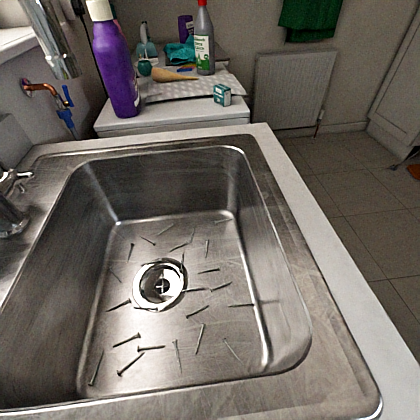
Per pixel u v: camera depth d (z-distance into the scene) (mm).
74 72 212
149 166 514
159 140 530
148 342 414
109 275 512
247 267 508
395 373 211
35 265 328
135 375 380
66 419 197
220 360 390
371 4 1530
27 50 549
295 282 276
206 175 549
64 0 773
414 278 1180
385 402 197
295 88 1786
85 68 923
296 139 2187
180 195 584
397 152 1901
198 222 610
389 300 1109
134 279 501
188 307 455
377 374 211
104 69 629
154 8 1421
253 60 1694
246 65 1714
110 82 653
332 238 319
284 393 203
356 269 285
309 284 272
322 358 220
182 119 728
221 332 421
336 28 1607
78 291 422
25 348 292
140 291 482
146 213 615
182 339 415
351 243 1347
